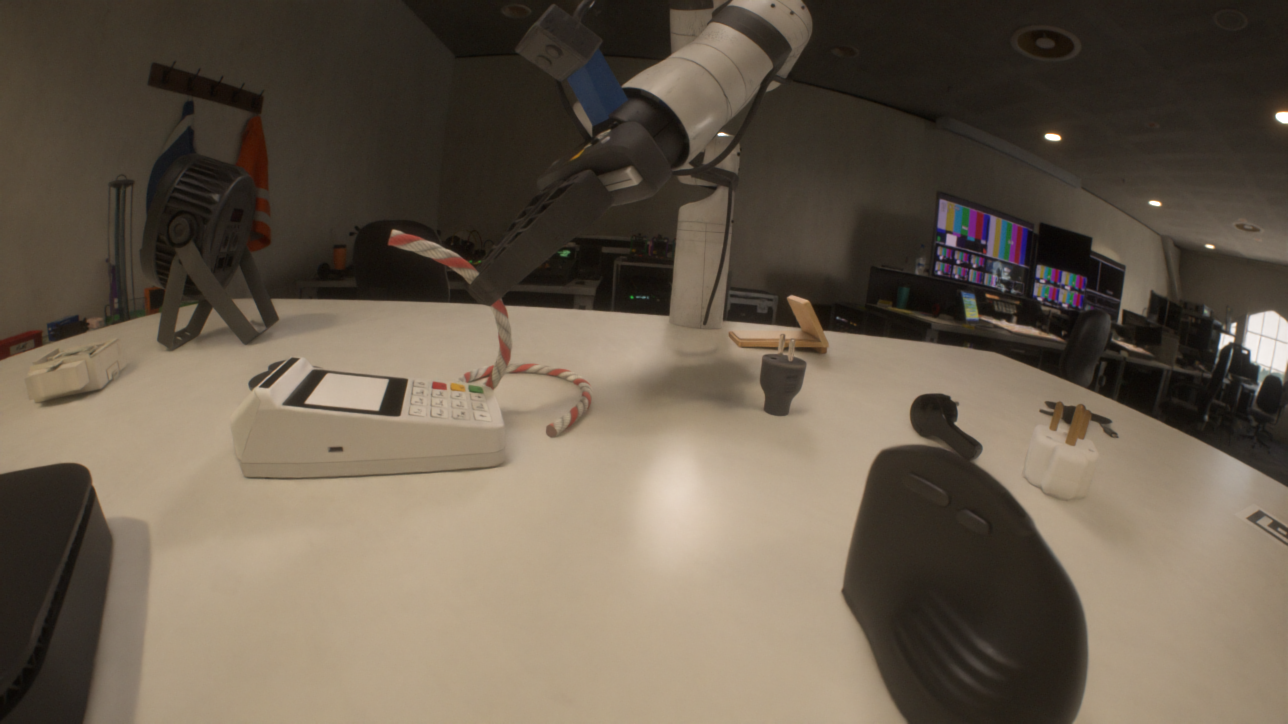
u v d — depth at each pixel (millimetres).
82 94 509
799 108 4233
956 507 117
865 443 321
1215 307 4131
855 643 135
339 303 769
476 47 3690
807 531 208
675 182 4403
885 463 140
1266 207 1700
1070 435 233
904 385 504
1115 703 77
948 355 759
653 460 275
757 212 4526
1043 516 211
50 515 62
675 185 4411
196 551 122
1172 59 1202
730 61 285
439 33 3261
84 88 508
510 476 238
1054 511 215
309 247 2285
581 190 247
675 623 147
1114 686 84
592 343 575
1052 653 78
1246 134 1170
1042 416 419
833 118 4272
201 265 344
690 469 267
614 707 110
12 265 406
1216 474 238
